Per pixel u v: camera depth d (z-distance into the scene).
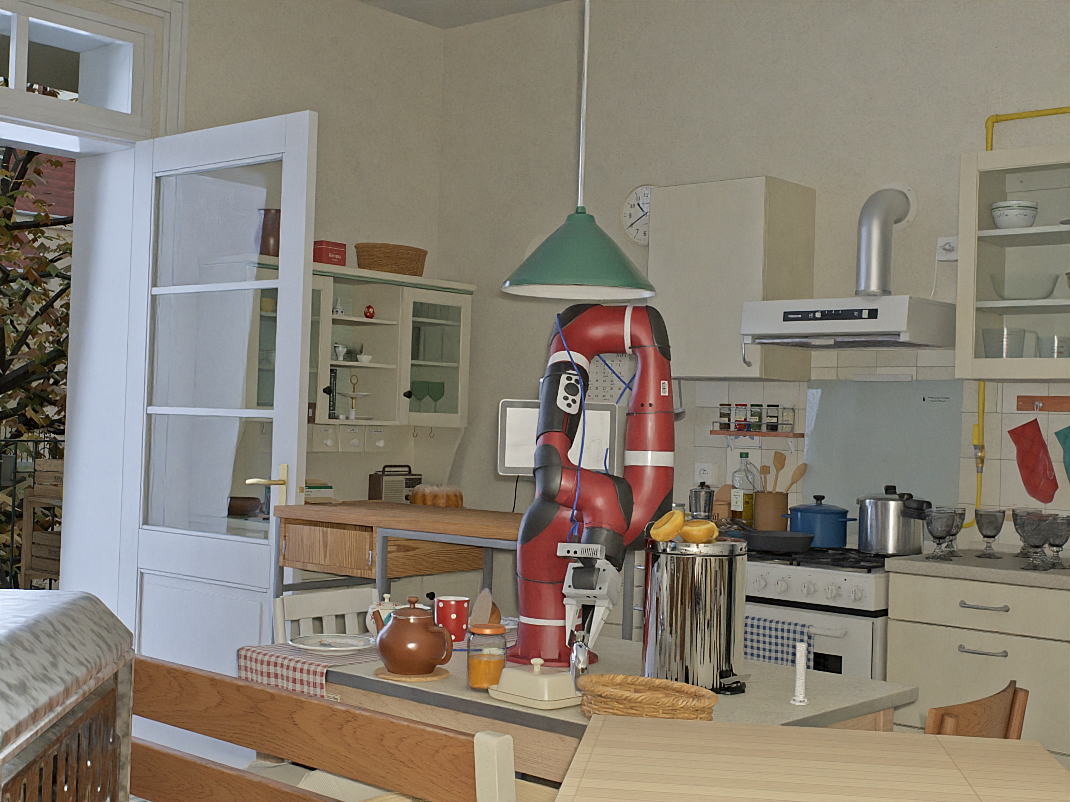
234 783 2.212
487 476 6.067
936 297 4.716
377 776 1.979
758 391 5.160
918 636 4.097
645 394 2.920
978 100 4.642
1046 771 1.634
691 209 4.984
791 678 2.870
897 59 4.843
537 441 2.809
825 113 5.024
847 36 4.976
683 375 4.982
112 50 5.321
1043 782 1.581
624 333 2.938
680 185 5.020
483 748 1.818
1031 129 4.519
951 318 4.494
